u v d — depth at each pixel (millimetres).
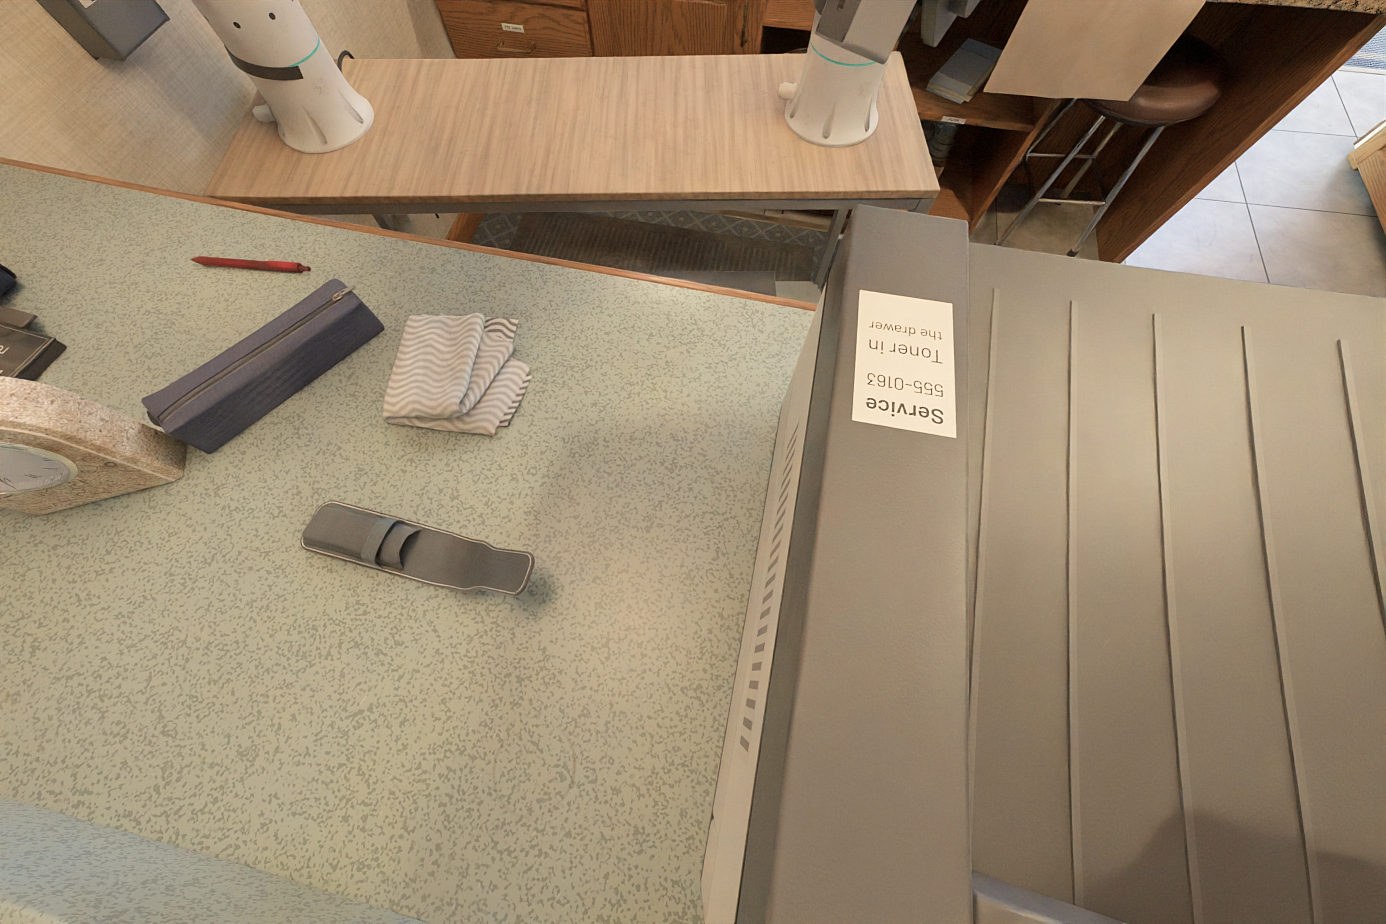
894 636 199
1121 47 1160
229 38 765
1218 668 229
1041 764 221
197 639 443
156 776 403
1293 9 1273
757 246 1799
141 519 488
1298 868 208
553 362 549
